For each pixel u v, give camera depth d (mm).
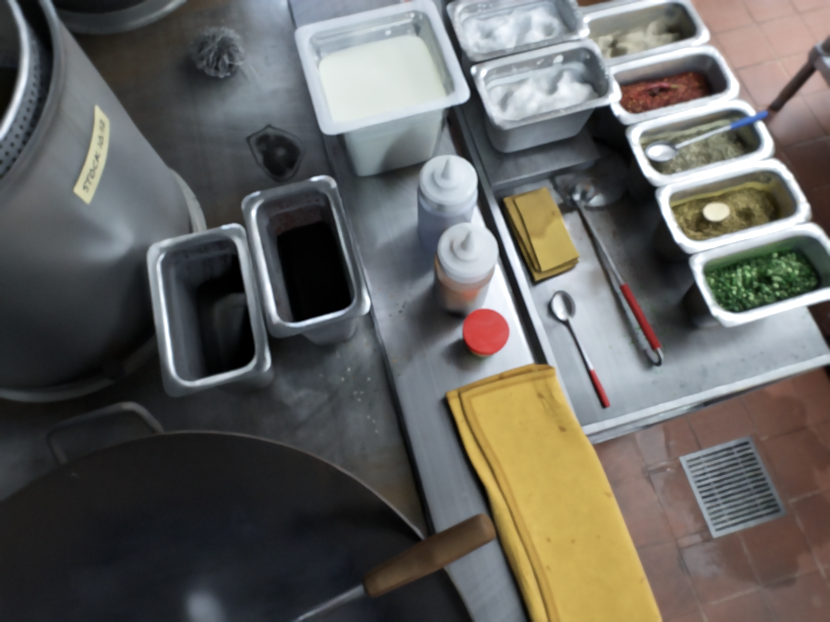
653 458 1459
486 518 488
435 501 650
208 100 868
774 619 1337
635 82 804
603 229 809
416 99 695
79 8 886
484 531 474
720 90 783
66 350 620
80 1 875
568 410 664
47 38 614
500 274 743
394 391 715
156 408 712
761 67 1867
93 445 698
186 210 750
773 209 740
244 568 625
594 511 631
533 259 773
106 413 536
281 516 603
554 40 768
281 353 735
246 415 709
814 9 1948
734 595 1354
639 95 788
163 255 619
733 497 1425
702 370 740
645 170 725
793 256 713
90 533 589
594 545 621
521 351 708
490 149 829
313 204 669
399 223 768
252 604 627
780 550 1385
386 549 561
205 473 588
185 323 636
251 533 616
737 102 759
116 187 564
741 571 1370
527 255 784
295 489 583
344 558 593
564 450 655
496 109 770
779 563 1376
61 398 717
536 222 787
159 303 599
